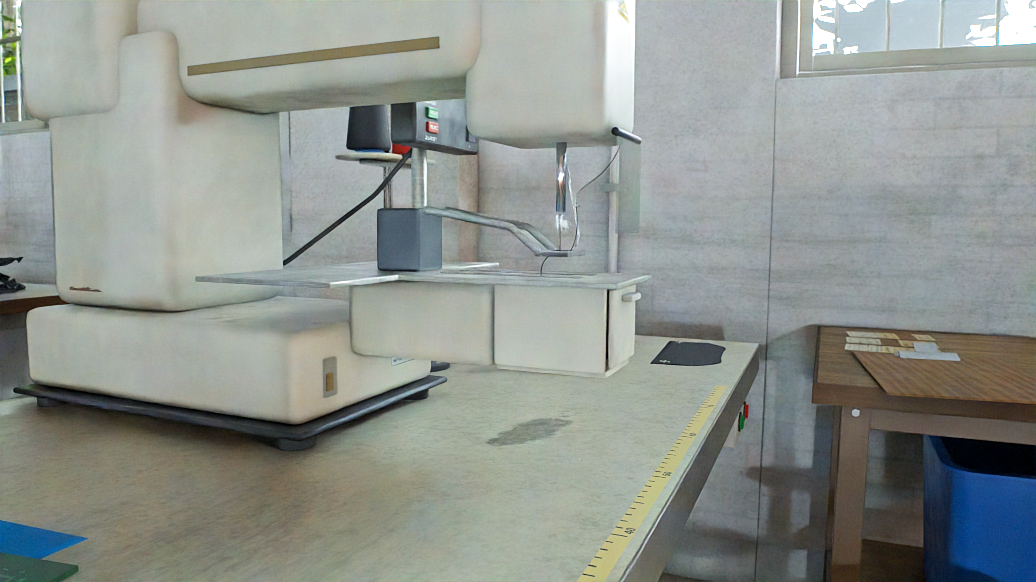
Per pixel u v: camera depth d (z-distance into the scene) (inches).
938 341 53.58
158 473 18.90
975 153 60.41
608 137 20.16
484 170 78.60
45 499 16.93
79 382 24.34
